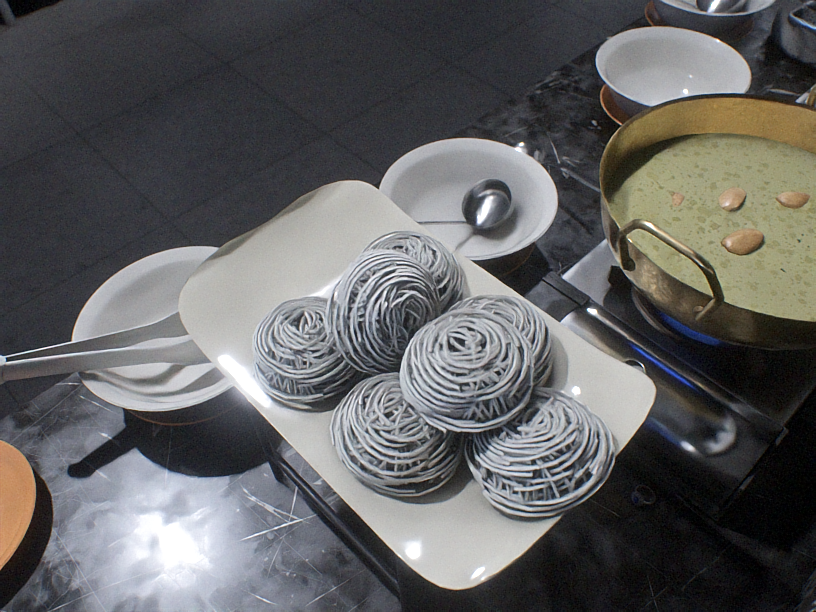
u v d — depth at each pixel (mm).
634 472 688
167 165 2223
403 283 481
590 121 1049
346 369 501
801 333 571
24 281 1920
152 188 2154
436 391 435
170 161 2235
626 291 753
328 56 2604
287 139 2292
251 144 2280
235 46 2666
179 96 2464
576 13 2758
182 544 654
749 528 650
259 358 506
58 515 675
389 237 568
